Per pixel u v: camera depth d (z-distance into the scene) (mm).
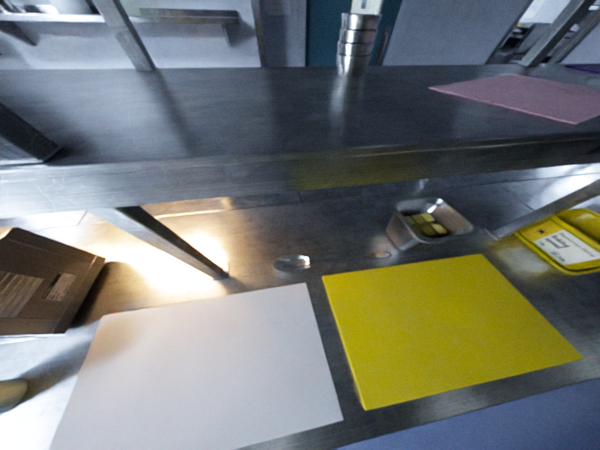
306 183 217
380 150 190
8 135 136
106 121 210
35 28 1426
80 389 348
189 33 1576
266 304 454
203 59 1734
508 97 290
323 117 230
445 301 456
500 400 357
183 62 1730
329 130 206
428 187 784
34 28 1425
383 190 766
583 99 290
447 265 521
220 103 256
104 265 525
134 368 370
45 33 1455
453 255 568
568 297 490
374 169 214
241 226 627
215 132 197
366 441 868
